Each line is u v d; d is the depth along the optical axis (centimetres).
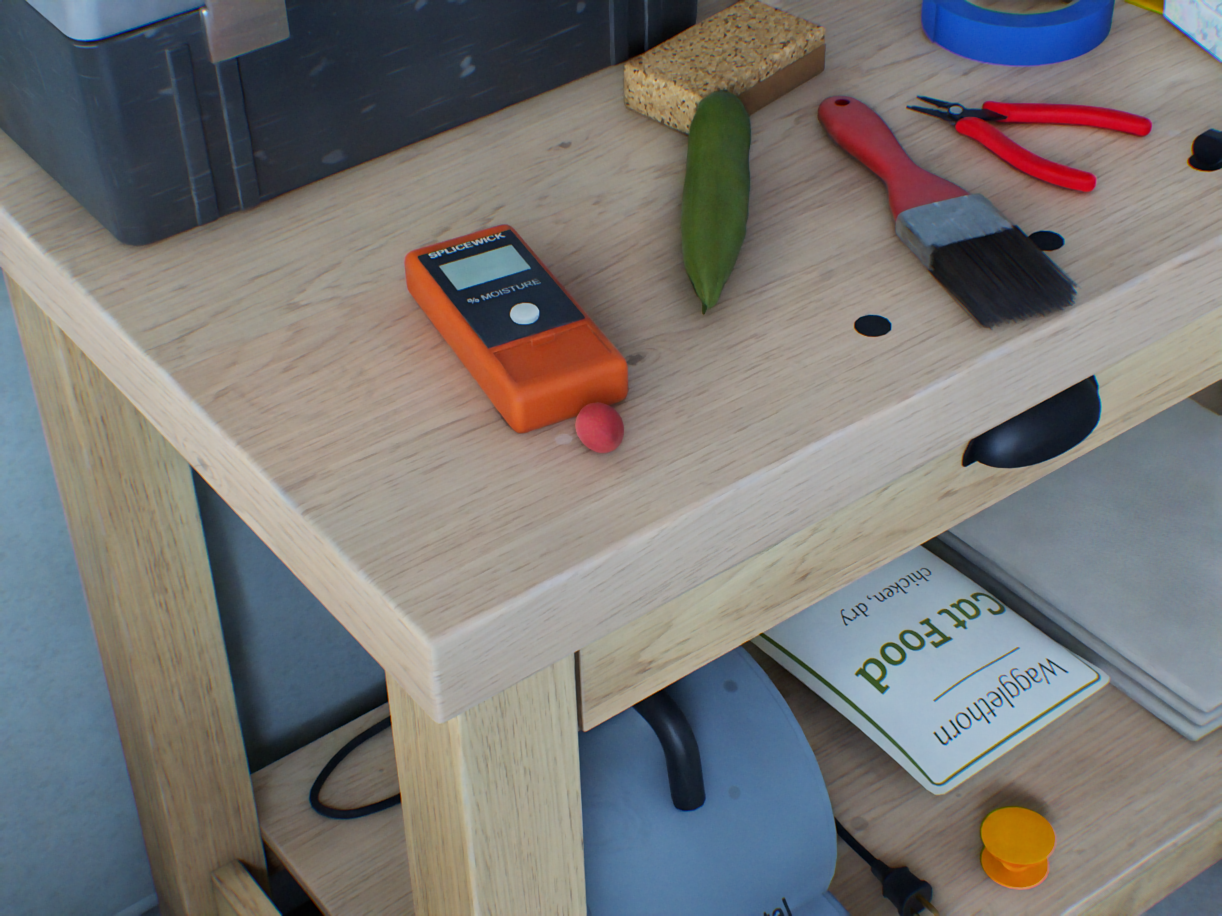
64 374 132.7
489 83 121.6
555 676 103.3
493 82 121.7
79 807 169.4
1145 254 110.4
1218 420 193.5
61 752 165.2
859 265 110.4
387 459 99.1
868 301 107.9
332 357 105.4
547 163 118.9
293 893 189.2
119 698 155.6
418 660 91.1
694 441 99.5
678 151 119.6
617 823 134.8
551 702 104.1
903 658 167.3
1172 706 170.3
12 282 133.5
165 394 105.3
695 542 97.1
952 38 126.7
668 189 116.5
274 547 101.0
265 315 108.2
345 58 114.3
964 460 117.5
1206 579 177.4
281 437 100.5
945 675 166.4
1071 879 159.9
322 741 172.3
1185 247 110.8
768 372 103.5
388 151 119.8
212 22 107.3
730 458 98.5
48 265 112.8
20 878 169.5
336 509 96.4
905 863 161.3
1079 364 109.3
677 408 101.5
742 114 115.6
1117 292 108.2
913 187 113.3
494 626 91.3
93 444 136.6
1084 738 170.7
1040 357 106.7
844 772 168.4
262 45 109.8
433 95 119.5
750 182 116.9
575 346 101.3
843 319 106.8
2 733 160.6
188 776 157.6
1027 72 125.2
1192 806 165.1
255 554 167.0
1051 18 124.8
